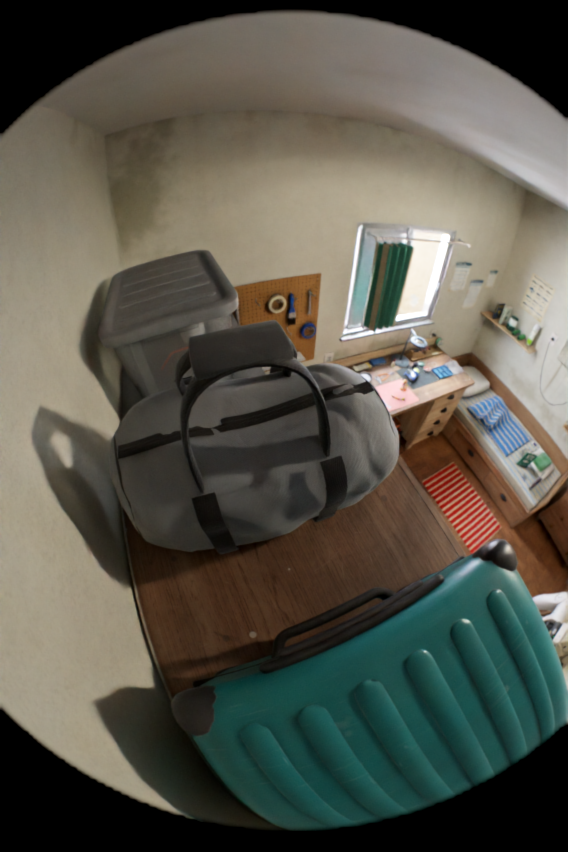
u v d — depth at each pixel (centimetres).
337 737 12.8
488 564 22.1
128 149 76.1
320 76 36.4
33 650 11.5
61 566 23.0
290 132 97.7
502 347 272.6
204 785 13.8
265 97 60.3
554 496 236.8
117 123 52.9
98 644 21.7
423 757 9.9
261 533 34.1
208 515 30.0
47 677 10.7
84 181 50.1
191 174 99.8
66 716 8.6
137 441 33.5
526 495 214.1
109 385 63.6
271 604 38.6
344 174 124.6
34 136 13.9
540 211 155.1
